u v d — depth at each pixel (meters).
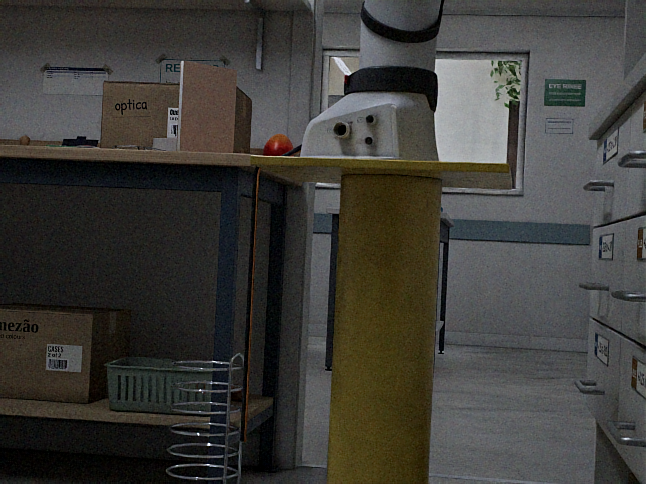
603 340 1.801
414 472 1.559
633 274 1.491
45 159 2.749
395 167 1.447
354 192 1.569
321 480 3.224
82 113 3.490
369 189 1.553
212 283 3.422
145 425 3.445
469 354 7.679
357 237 1.561
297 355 3.370
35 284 3.503
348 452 1.557
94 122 3.484
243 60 3.420
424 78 1.572
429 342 1.577
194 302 3.429
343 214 1.590
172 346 3.437
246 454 3.383
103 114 2.986
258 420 3.107
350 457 1.555
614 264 1.712
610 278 1.757
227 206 2.693
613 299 1.704
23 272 3.509
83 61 3.492
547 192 8.413
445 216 6.081
